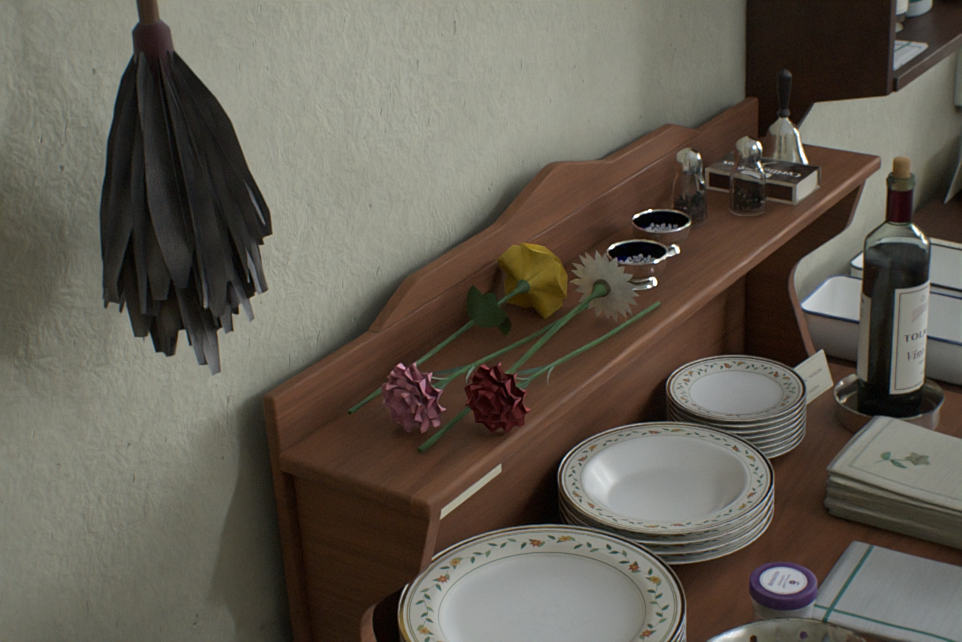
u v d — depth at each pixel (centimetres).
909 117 255.1
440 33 153.2
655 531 165.5
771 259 206.8
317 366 143.8
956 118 272.6
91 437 127.7
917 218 257.7
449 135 157.7
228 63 131.3
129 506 132.7
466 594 159.0
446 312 157.1
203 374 136.5
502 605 157.4
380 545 139.8
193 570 140.7
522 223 164.7
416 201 155.6
